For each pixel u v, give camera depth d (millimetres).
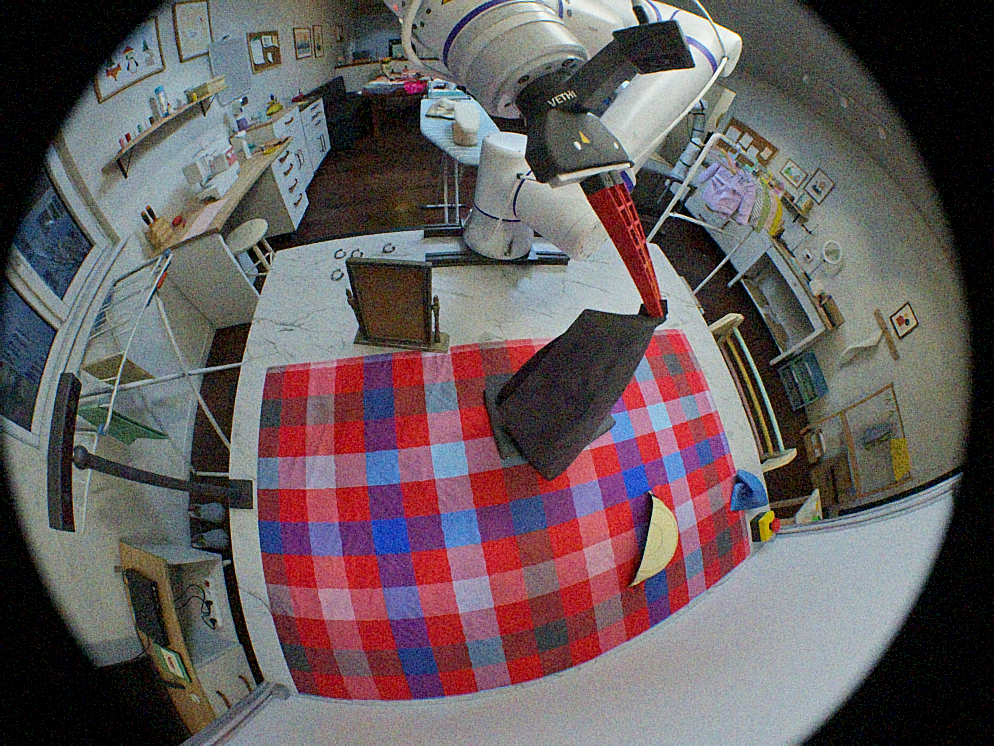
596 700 225
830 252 1208
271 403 484
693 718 101
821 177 967
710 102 2655
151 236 619
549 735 168
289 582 342
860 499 860
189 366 1069
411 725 207
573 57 100
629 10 175
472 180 2337
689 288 2001
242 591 305
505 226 611
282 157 1207
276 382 505
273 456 440
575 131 131
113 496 383
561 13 101
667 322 736
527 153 130
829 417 1328
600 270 785
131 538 403
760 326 2154
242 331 1355
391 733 179
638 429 569
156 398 783
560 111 126
